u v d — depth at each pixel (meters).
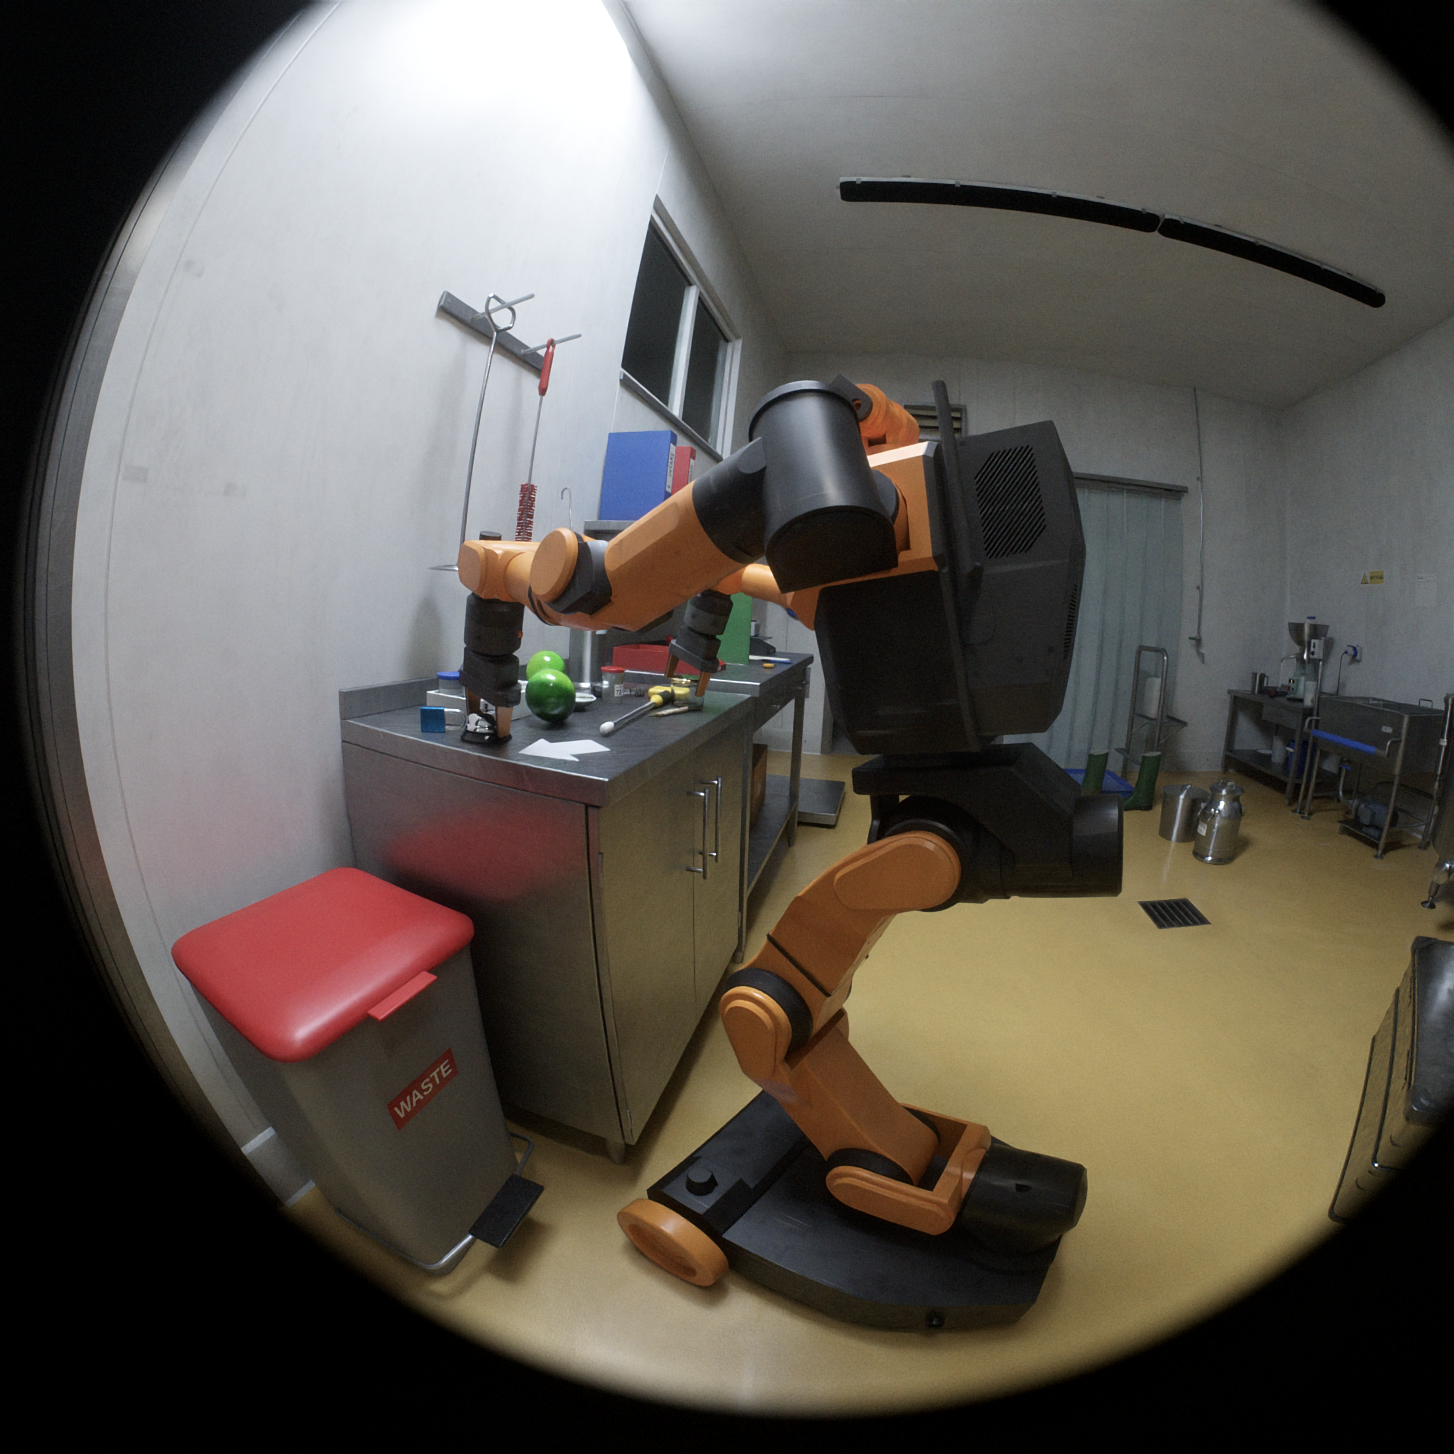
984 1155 0.603
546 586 0.540
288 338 0.595
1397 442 2.473
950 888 0.544
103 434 0.300
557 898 0.715
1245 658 4.025
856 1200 0.563
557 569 0.535
